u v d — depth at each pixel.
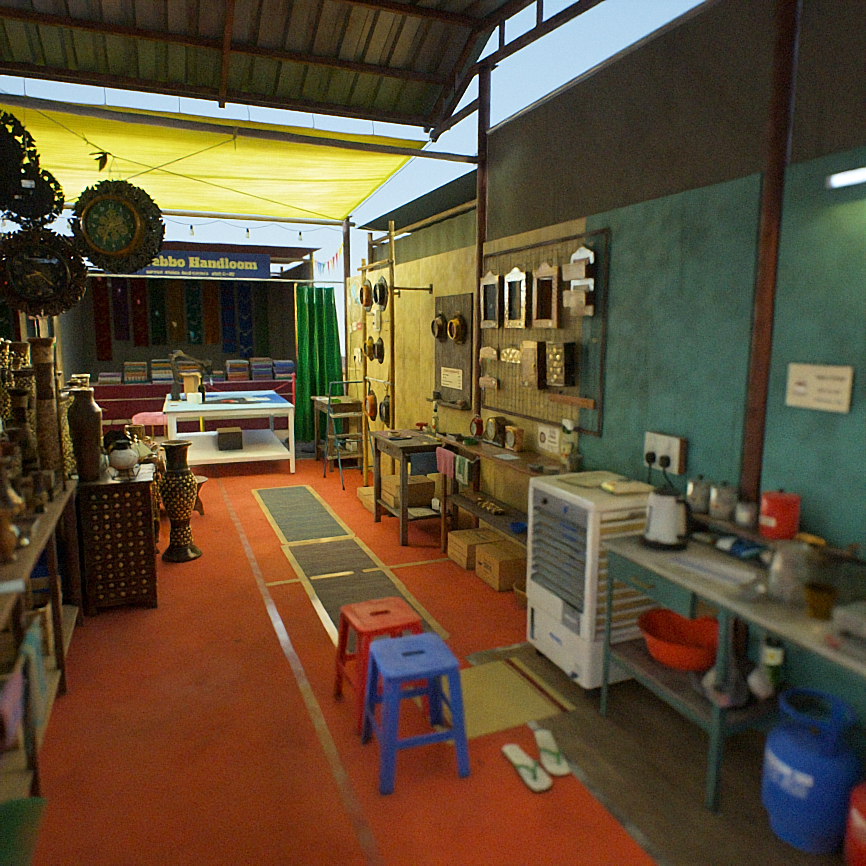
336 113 5.008
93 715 2.760
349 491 6.563
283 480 7.023
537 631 3.186
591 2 3.382
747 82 2.562
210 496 6.347
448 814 2.207
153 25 4.265
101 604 3.708
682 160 2.899
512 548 4.276
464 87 4.818
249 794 2.298
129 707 2.820
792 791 2.026
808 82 2.324
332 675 3.090
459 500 4.607
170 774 2.398
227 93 4.869
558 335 3.832
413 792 2.312
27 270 4.193
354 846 2.069
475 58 4.951
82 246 4.045
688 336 2.892
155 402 9.696
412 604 3.884
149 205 4.010
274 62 4.743
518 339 4.260
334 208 7.182
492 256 4.494
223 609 3.807
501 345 4.476
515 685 3.002
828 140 2.269
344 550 4.822
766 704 2.295
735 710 2.258
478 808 2.236
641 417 3.205
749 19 2.540
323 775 2.398
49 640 3.031
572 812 2.218
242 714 2.774
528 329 4.102
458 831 2.133
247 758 2.490
